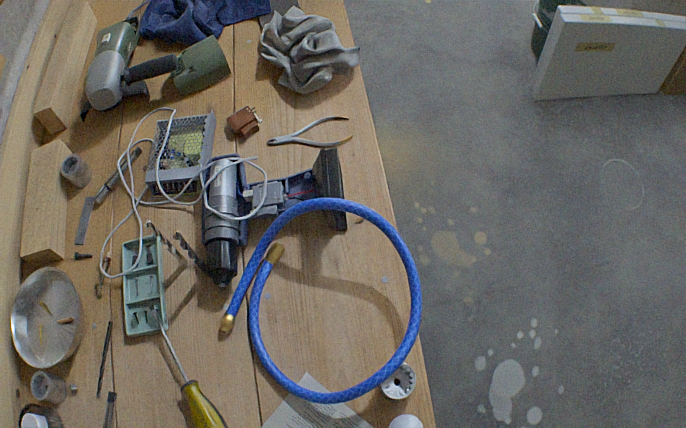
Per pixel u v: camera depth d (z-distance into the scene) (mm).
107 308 609
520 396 1367
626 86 1742
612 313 1441
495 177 1664
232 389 562
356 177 665
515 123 1751
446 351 1442
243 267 626
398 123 1772
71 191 690
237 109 725
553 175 1657
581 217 1586
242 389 562
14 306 574
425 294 1517
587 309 1456
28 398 557
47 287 613
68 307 600
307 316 594
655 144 1694
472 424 1346
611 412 1310
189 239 643
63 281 616
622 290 1469
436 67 1874
